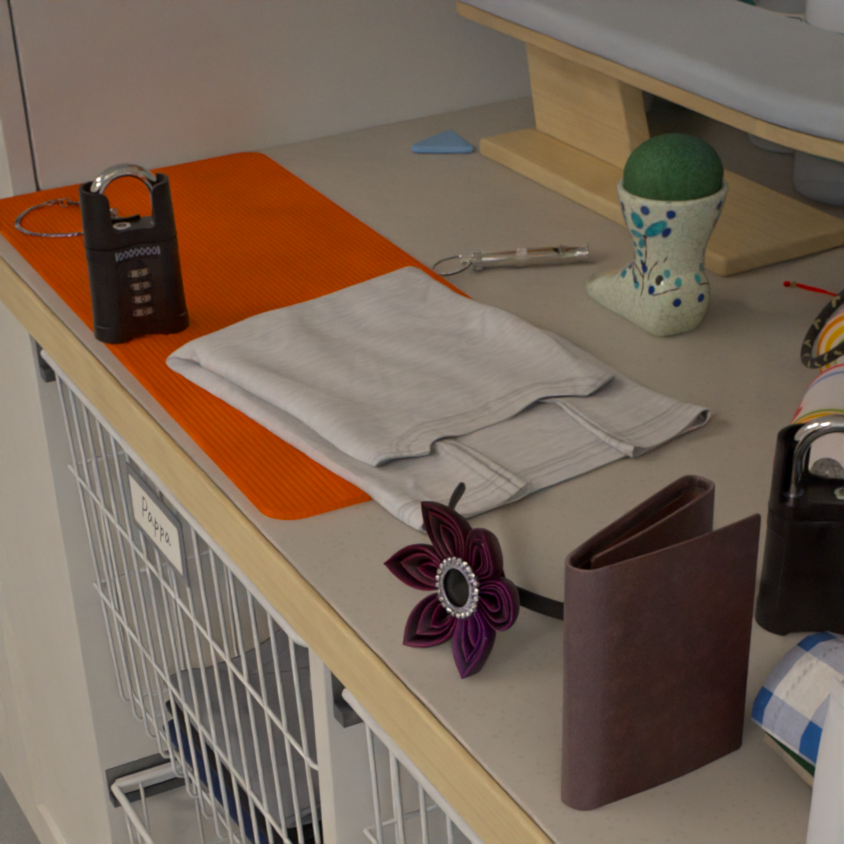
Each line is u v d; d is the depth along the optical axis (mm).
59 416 1330
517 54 1373
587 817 669
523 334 978
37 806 1911
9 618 1778
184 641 1190
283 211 1195
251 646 1514
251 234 1163
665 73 1060
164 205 997
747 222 1121
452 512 735
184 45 1254
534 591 800
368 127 1348
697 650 656
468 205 1201
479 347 982
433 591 803
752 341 1006
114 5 1219
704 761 689
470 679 746
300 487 879
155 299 1024
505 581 726
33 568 1602
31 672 1757
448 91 1363
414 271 1053
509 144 1262
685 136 970
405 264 1110
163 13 1237
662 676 653
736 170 1235
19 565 1655
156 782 1524
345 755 962
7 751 1977
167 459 942
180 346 1023
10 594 1737
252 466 900
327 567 824
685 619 644
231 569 1026
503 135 1279
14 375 1447
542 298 1068
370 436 894
